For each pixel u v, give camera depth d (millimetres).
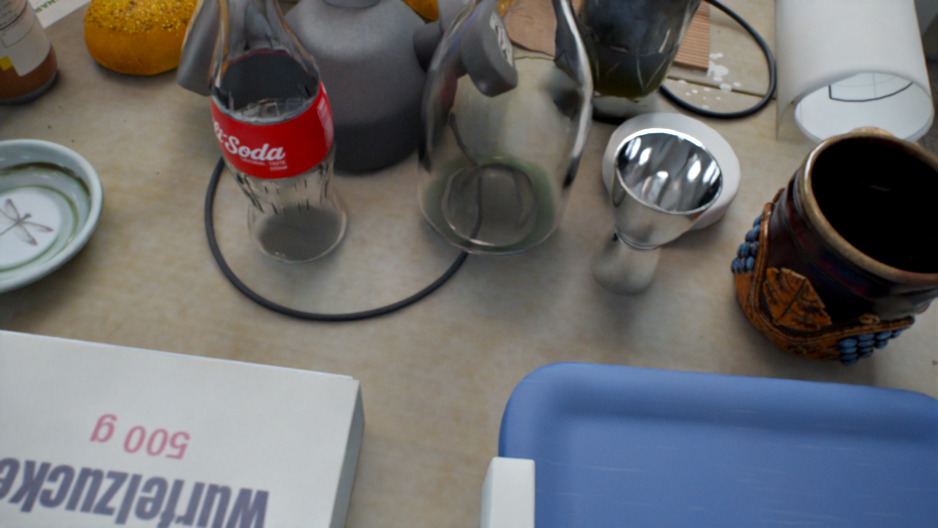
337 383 295
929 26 1634
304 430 283
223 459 274
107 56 430
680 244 412
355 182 416
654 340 376
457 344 365
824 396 292
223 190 404
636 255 365
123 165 408
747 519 266
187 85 387
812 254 315
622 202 328
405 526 314
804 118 466
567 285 390
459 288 383
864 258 298
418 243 396
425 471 328
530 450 269
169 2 437
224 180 408
